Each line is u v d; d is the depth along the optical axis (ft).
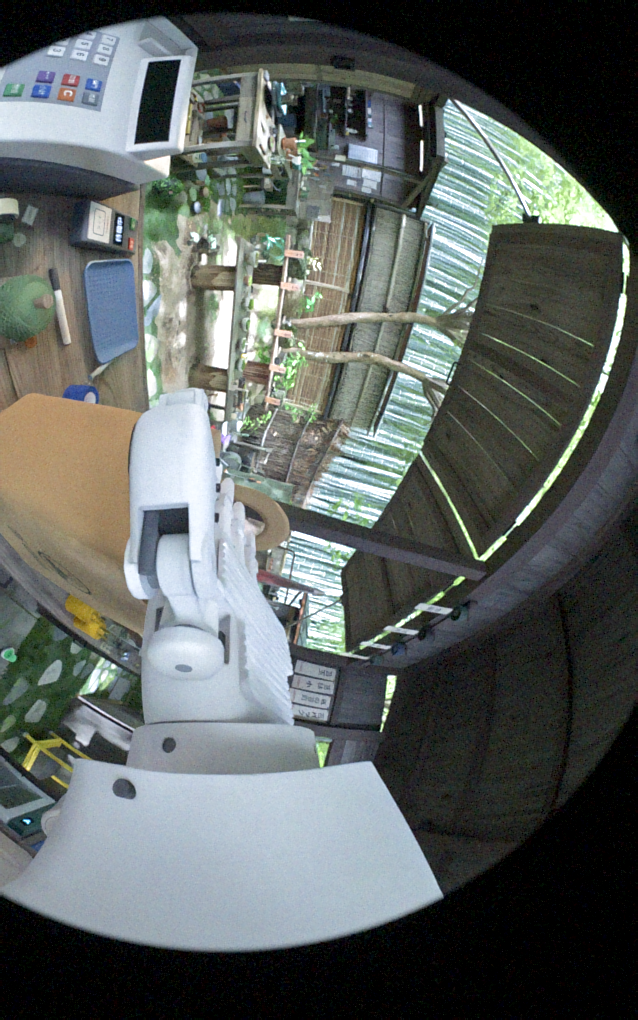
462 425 2.448
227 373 7.790
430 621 2.386
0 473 0.642
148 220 3.900
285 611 14.144
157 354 6.557
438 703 2.567
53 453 0.735
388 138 3.652
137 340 1.696
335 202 8.186
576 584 1.077
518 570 1.462
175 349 7.344
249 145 2.253
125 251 1.162
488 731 1.199
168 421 0.192
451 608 2.113
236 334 7.231
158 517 0.179
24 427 0.844
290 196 6.314
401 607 3.135
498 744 0.902
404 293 10.223
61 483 0.641
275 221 9.228
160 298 5.667
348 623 4.639
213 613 0.200
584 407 0.670
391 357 12.860
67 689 5.663
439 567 1.923
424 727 2.349
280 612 14.428
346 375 14.795
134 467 0.180
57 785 3.430
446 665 3.046
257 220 8.783
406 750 2.378
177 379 8.108
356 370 14.301
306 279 11.964
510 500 1.598
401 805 1.297
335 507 19.292
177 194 3.572
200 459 0.182
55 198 0.618
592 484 0.692
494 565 1.650
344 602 5.203
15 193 0.432
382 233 8.491
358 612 4.436
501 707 1.304
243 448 16.860
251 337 12.964
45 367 1.118
